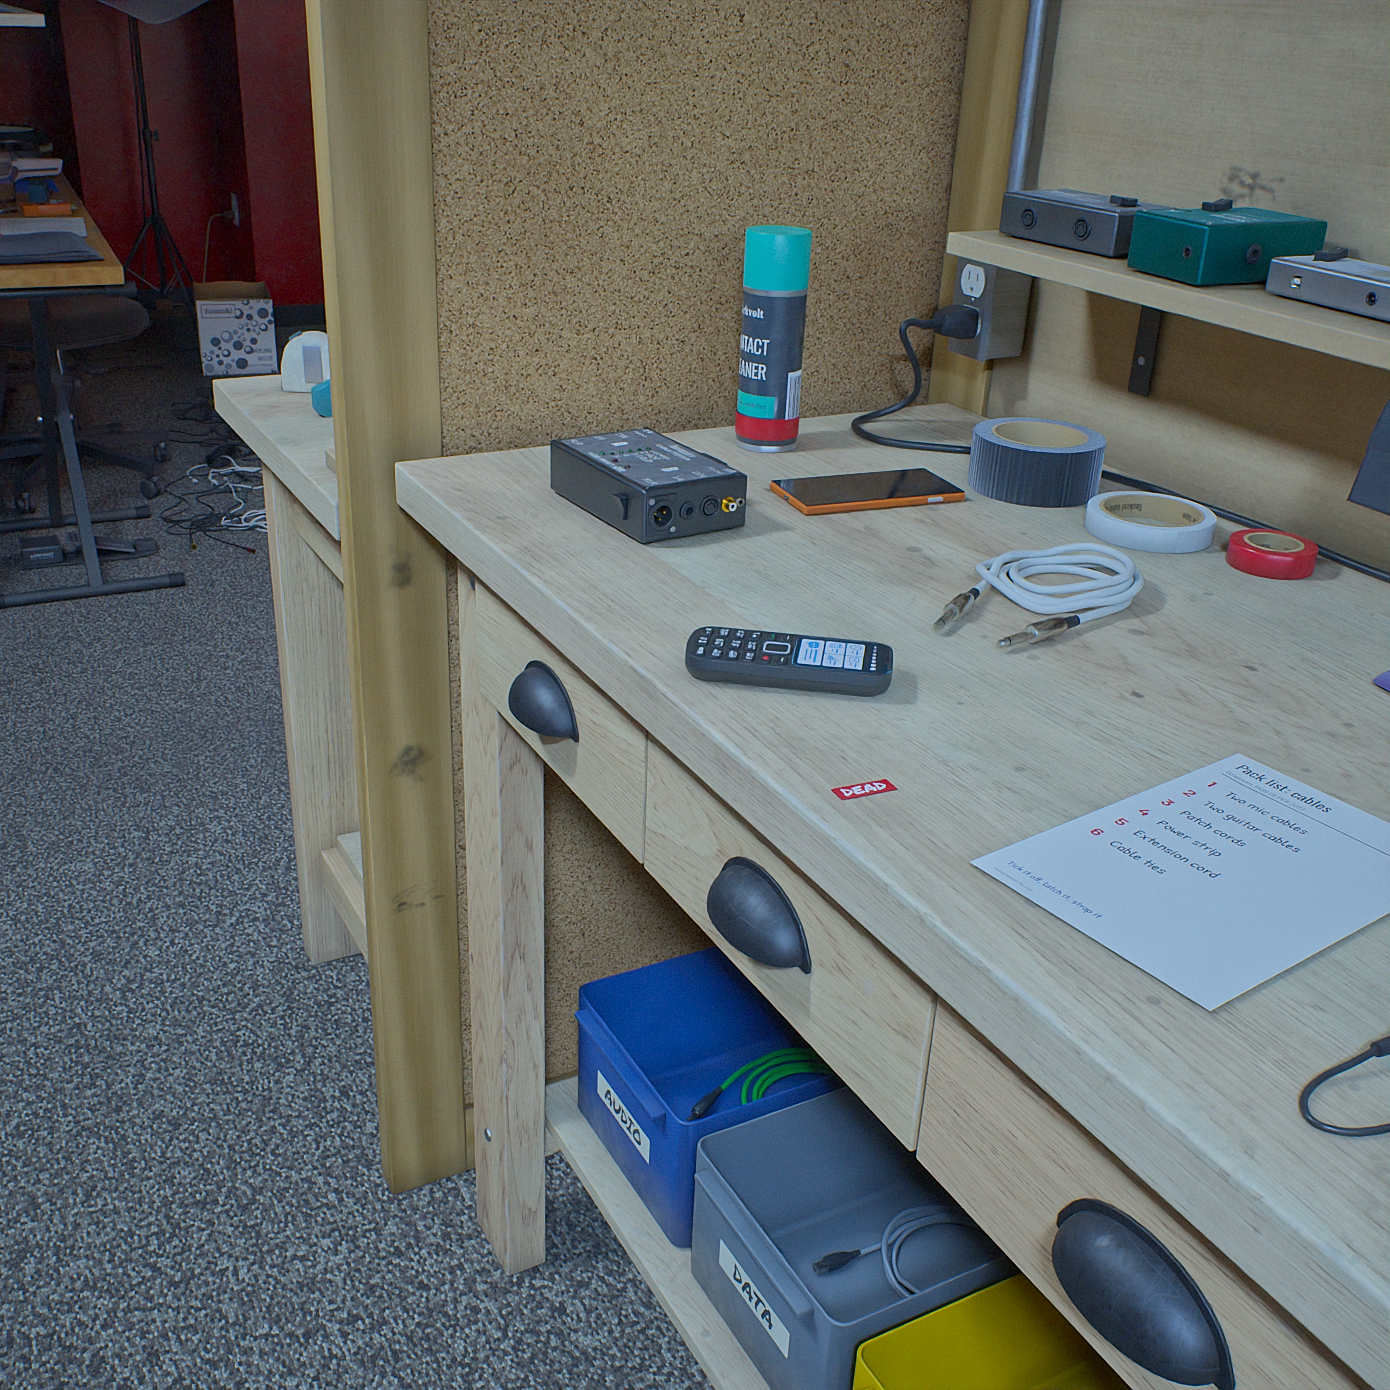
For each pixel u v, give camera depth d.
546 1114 1.522
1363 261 1.047
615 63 1.291
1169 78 1.241
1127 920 0.689
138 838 2.346
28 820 2.382
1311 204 1.143
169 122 5.690
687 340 1.433
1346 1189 0.539
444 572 1.401
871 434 1.409
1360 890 0.721
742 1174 1.327
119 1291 1.547
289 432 1.577
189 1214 1.645
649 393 1.437
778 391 1.339
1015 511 1.237
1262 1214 0.536
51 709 2.736
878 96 1.427
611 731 1.034
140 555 3.441
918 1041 0.758
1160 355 1.303
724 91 1.350
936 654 0.962
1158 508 1.227
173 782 2.510
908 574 1.093
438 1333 1.514
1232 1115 0.573
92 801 2.443
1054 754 0.841
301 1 5.303
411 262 1.269
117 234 5.759
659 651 0.949
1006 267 1.225
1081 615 1.007
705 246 1.403
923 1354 1.137
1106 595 1.032
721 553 1.117
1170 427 1.307
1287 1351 0.568
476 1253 1.611
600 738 1.054
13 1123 1.763
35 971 2.028
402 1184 1.682
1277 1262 0.534
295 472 1.484
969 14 1.438
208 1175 1.699
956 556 1.132
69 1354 1.474
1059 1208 0.678
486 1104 1.537
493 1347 1.502
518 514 1.180
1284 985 0.650
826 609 1.024
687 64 1.323
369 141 1.213
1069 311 1.391
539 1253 1.592
